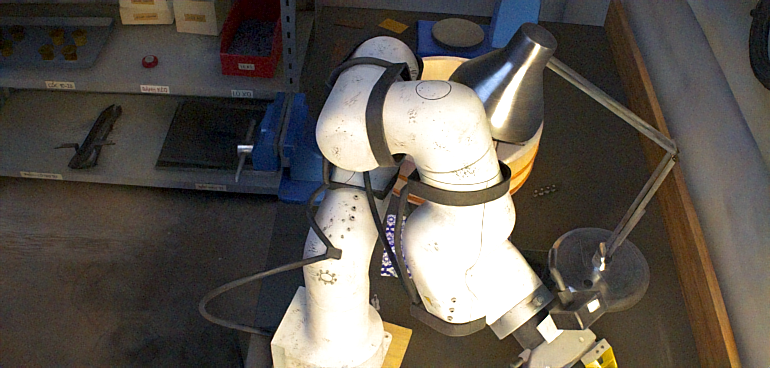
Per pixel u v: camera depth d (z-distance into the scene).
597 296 0.722
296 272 1.162
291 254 1.188
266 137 1.200
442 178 0.690
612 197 1.317
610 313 1.131
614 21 1.645
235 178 1.235
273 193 2.338
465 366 1.053
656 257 1.220
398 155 0.728
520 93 0.894
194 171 2.348
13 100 2.577
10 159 2.351
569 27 1.725
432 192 0.703
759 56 0.864
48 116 2.519
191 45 2.187
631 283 1.152
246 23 2.207
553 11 2.327
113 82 2.044
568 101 1.515
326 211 0.864
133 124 2.505
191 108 2.555
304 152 1.240
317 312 0.902
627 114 0.967
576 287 1.143
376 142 0.679
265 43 2.129
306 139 1.238
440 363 1.055
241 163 1.261
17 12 2.306
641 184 1.346
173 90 2.057
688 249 1.152
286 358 0.957
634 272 1.168
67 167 2.337
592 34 1.709
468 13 2.350
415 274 0.759
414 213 0.745
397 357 1.044
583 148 1.410
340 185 0.884
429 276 0.738
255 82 2.066
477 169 0.688
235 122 2.508
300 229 1.227
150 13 2.236
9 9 2.320
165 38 2.210
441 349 1.072
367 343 0.970
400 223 0.747
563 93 1.534
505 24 1.523
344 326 0.912
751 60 0.877
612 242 1.213
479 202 0.705
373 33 1.660
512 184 1.281
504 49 0.902
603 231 1.231
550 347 0.789
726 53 1.045
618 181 1.348
